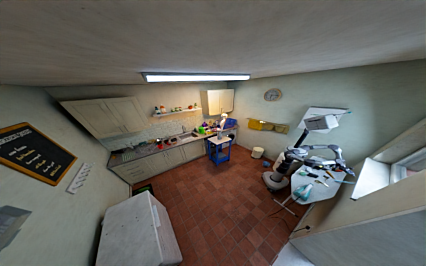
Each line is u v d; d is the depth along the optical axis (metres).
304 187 1.094
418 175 0.571
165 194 1.945
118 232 0.900
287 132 1.962
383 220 0.536
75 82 1.041
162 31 0.246
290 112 1.865
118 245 0.823
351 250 0.729
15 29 0.207
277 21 0.234
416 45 0.489
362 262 0.707
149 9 0.178
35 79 0.749
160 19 0.204
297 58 0.603
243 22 0.230
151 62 0.499
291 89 1.709
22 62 0.392
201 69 0.761
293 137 2.011
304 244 1.075
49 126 1.081
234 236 1.344
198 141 2.488
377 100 1.154
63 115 1.366
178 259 1.049
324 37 0.336
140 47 0.325
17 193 0.628
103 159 1.708
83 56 0.370
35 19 0.184
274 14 0.210
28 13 0.171
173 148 2.186
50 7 0.162
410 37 0.383
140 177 2.138
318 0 0.181
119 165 1.761
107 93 1.615
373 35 0.344
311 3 0.187
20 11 0.166
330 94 1.403
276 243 1.263
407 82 0.993
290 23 0.245
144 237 0.859
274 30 0.273
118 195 1.574
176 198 1.861
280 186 1.734
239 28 0.253
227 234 1.366
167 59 0.467
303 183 1.208
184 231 1.420
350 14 0.225
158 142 2.225
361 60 0.798
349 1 0.188
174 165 2.474
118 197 1.548
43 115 1.083
